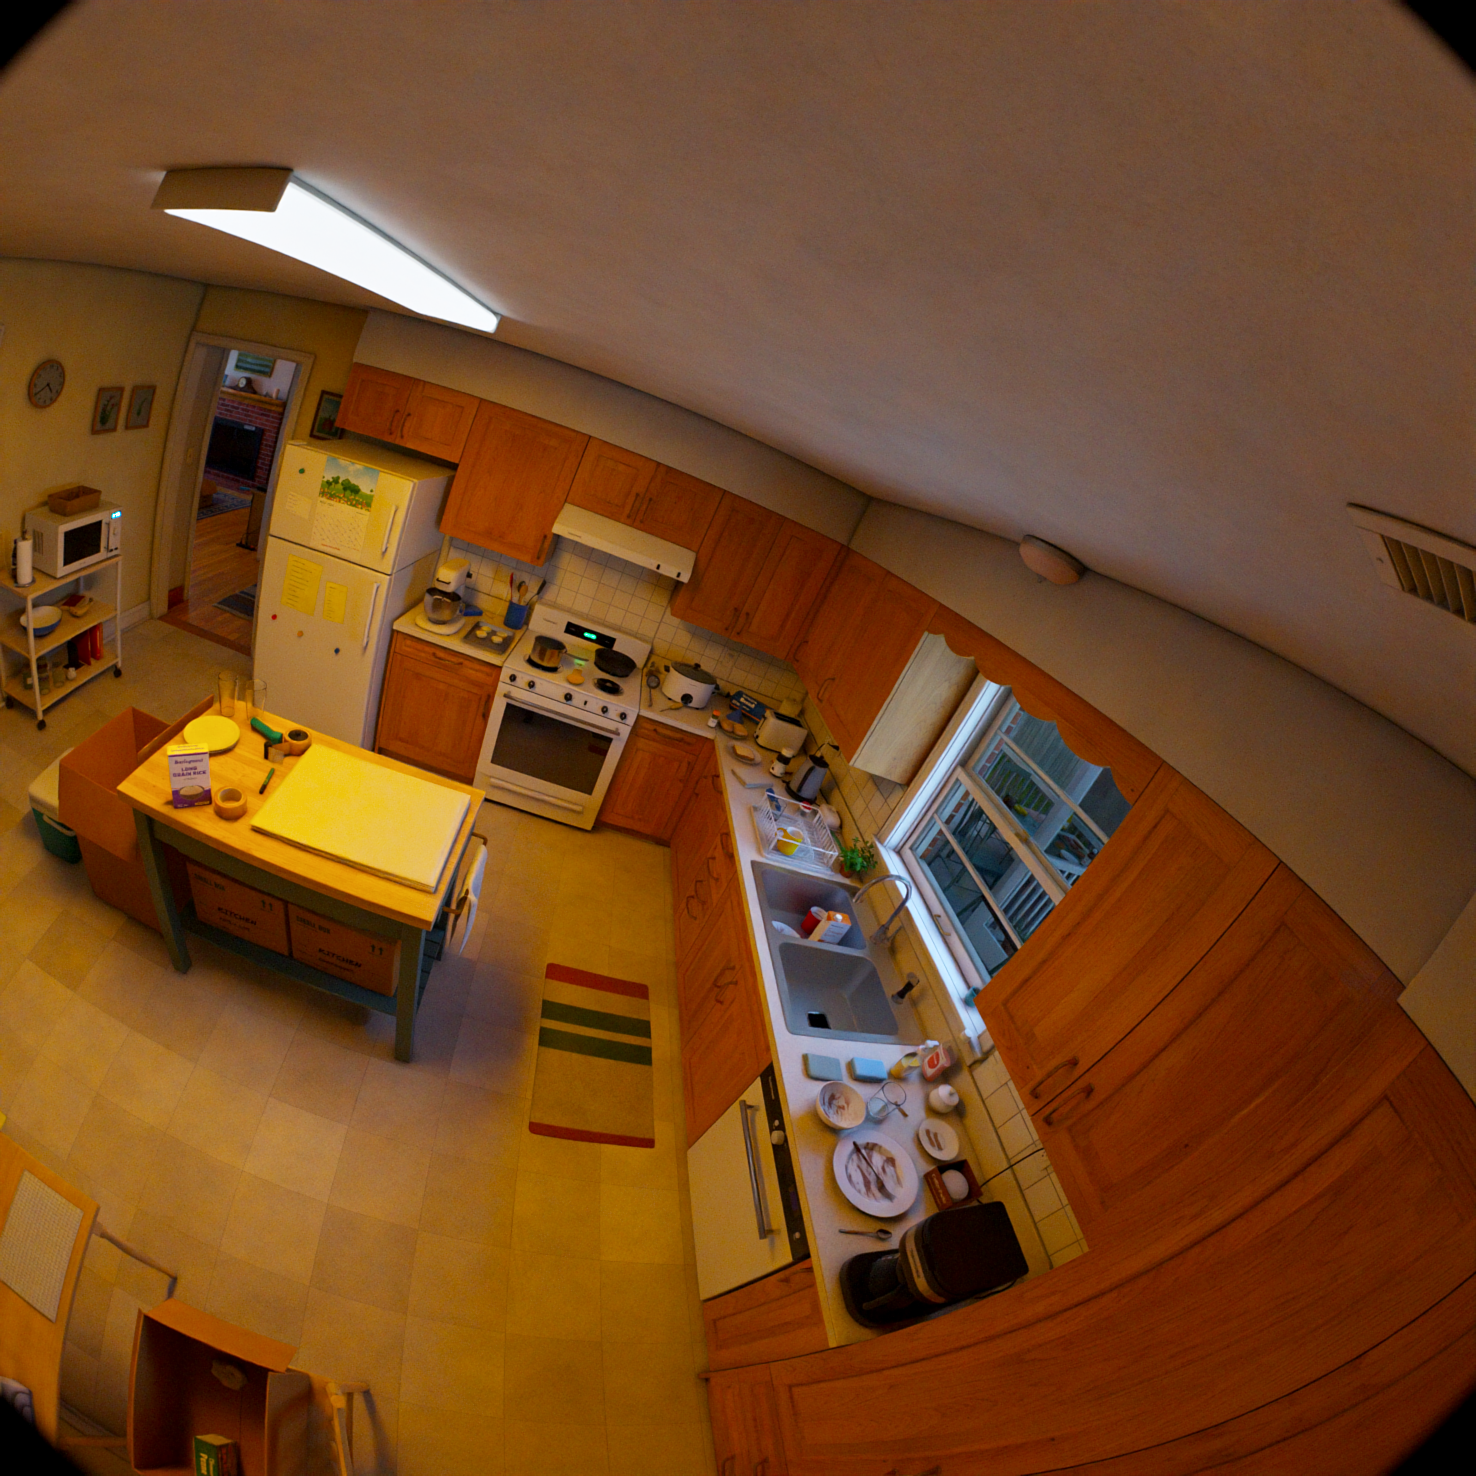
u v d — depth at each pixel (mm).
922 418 874
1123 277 240
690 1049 2182
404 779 1769
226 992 1540
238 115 218
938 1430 487
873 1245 1040
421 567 2906
